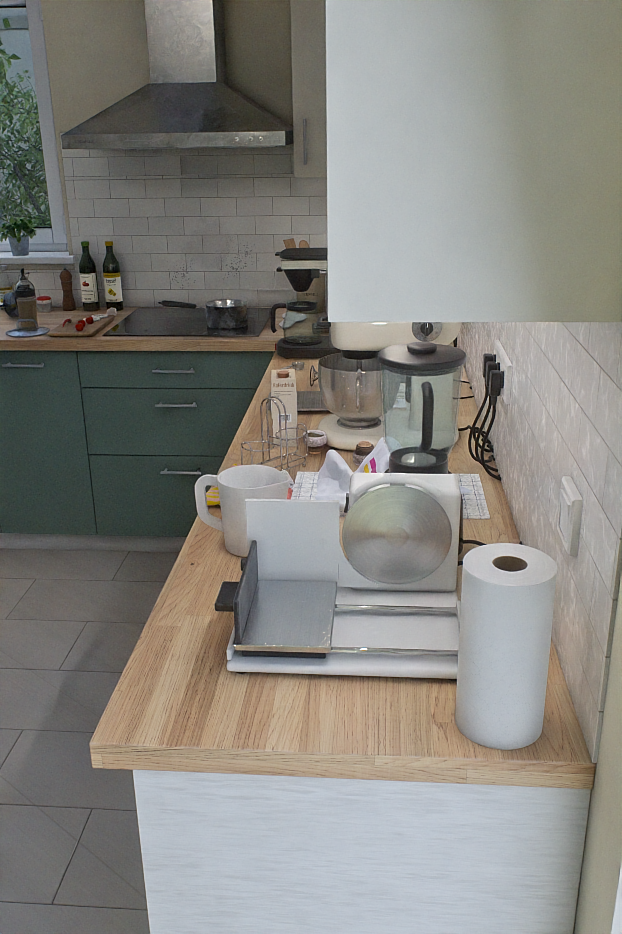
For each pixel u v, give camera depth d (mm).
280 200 3633
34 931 1946
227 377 3306
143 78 3513
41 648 3005
